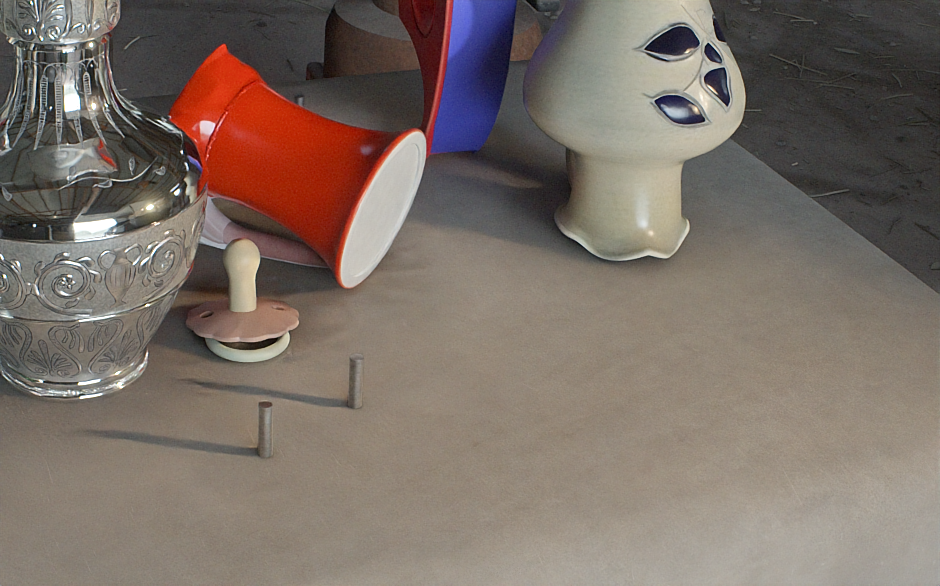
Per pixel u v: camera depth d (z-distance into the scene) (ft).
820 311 2.222
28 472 1.764
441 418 1.923
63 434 1.834
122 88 8.216
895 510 1.880
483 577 1.692
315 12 9.421
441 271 2.246
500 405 1.957
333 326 2.094
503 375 2.018
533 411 1.950
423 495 1.788
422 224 2.370
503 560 1.713
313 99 2.769
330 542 1.704
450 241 2.328
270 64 8.633
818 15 10.093
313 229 2.088
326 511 1.749
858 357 2.118
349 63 6.085
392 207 2.177
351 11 6.164
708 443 1.918
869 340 2.160
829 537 1.838
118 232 1.732
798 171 7.873
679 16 2.153
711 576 1.777
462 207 2.429
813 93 8.845
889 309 2.247
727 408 1.986
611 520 1.781
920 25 10.114
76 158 1.738
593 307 2.186
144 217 1.747
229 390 1.943
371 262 2.203
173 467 1.795
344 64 6.109
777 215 2.492
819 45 9.576
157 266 1.795
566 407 1.963
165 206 1.768
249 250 2.012
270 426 1.807
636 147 2.162
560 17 2.233
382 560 1.688
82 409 1.883
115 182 1.736
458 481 1.815
